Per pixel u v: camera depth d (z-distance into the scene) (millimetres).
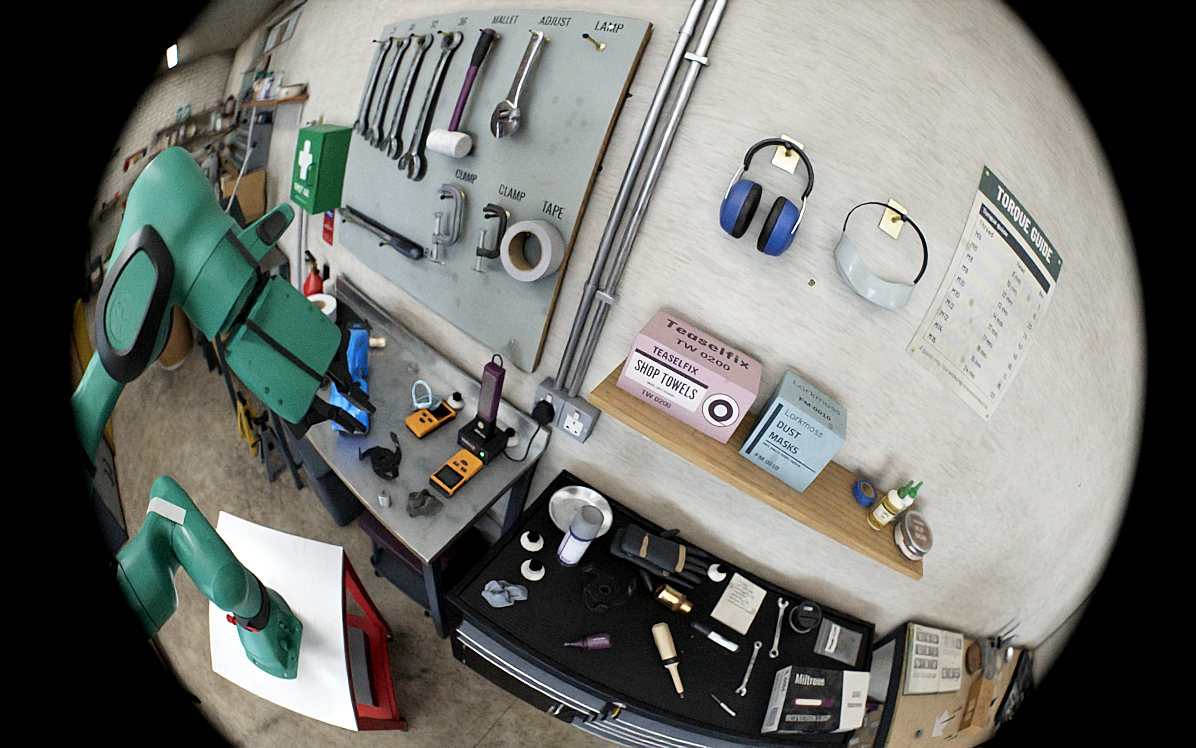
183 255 133
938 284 516
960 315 506
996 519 548
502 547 777
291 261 1486
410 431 939
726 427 667
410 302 1113
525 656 616
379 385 1014
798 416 596
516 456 1002
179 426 1111
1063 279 310
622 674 611
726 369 656
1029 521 473
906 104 409
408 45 722
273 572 505
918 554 524
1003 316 446
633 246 761
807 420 589
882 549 559
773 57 491
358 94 906
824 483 673
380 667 819
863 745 735
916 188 473
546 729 972
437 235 867
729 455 663
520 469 974
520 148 736
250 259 196
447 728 837
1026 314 407
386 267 1059
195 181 125
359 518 1081
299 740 398
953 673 497
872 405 661
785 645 721
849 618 794
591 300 847
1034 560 456
